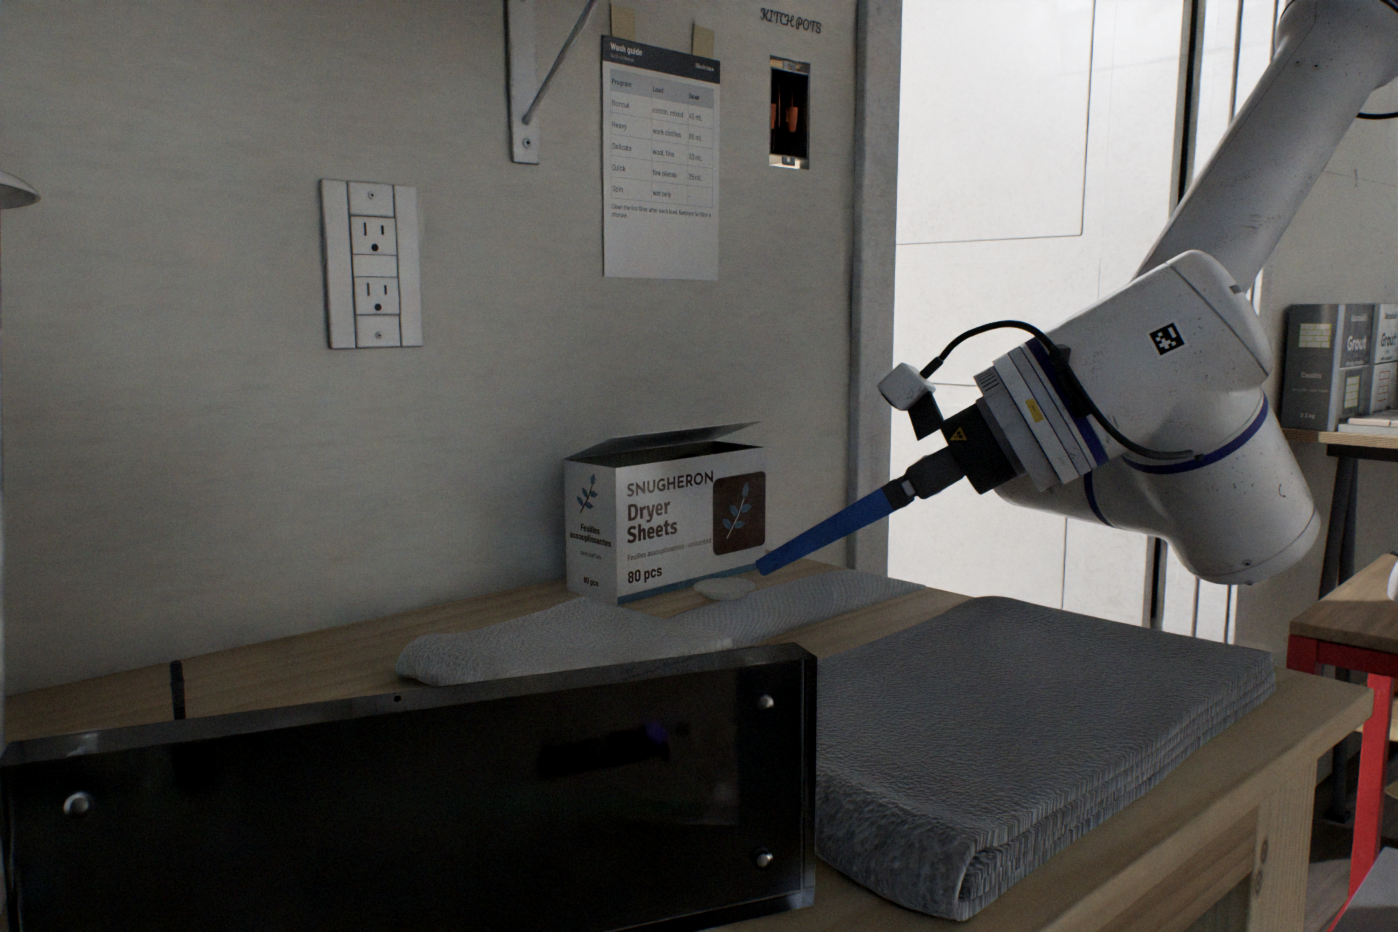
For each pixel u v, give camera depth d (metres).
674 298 0.954
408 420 0.794
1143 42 1.842
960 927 0.393
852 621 0.766
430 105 0.778
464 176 0.803
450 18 0.781
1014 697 0.563
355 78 0.739
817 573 0.902
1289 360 1.902
